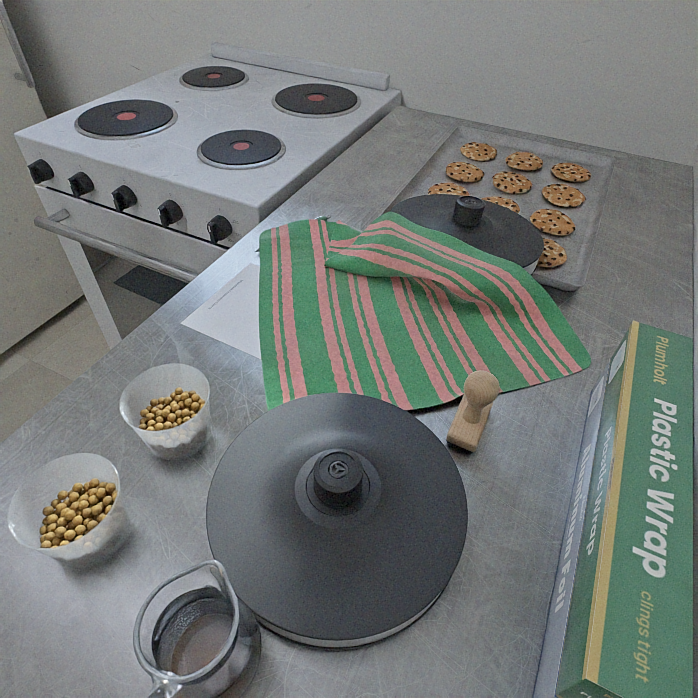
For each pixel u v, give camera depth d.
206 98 1.069
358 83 1.140
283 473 0.415
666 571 0.298
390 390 0.523
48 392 1.639
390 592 0.354
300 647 0.356
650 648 0.269
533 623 0.370
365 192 0.822
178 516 0.422
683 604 0.285
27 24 1.546
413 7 1.033
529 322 0.598
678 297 0.647
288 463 0.422
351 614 0.343
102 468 0.452
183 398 0.470
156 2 1.295
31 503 0.427
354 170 0.876
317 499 0.390
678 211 0.803
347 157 0.911
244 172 0.835
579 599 0.314
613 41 0.920
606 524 0.318
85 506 0.394
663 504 0.329
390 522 0.387
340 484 0.371
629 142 1.012
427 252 0.609
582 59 0.959
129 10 1.347
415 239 0.633
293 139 0.933
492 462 0.466
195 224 0.851
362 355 0.558
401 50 1.098
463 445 0.468
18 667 0.343
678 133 0.965
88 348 1.783
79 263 1.108
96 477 0.446
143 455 0.463
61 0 1.429
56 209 1.008
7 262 1.605
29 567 0.390
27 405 1.599
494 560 0.402
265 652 0.353
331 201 0.798
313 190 0.822
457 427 0.473
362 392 0.520
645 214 0.794
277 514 0.390
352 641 0.343
